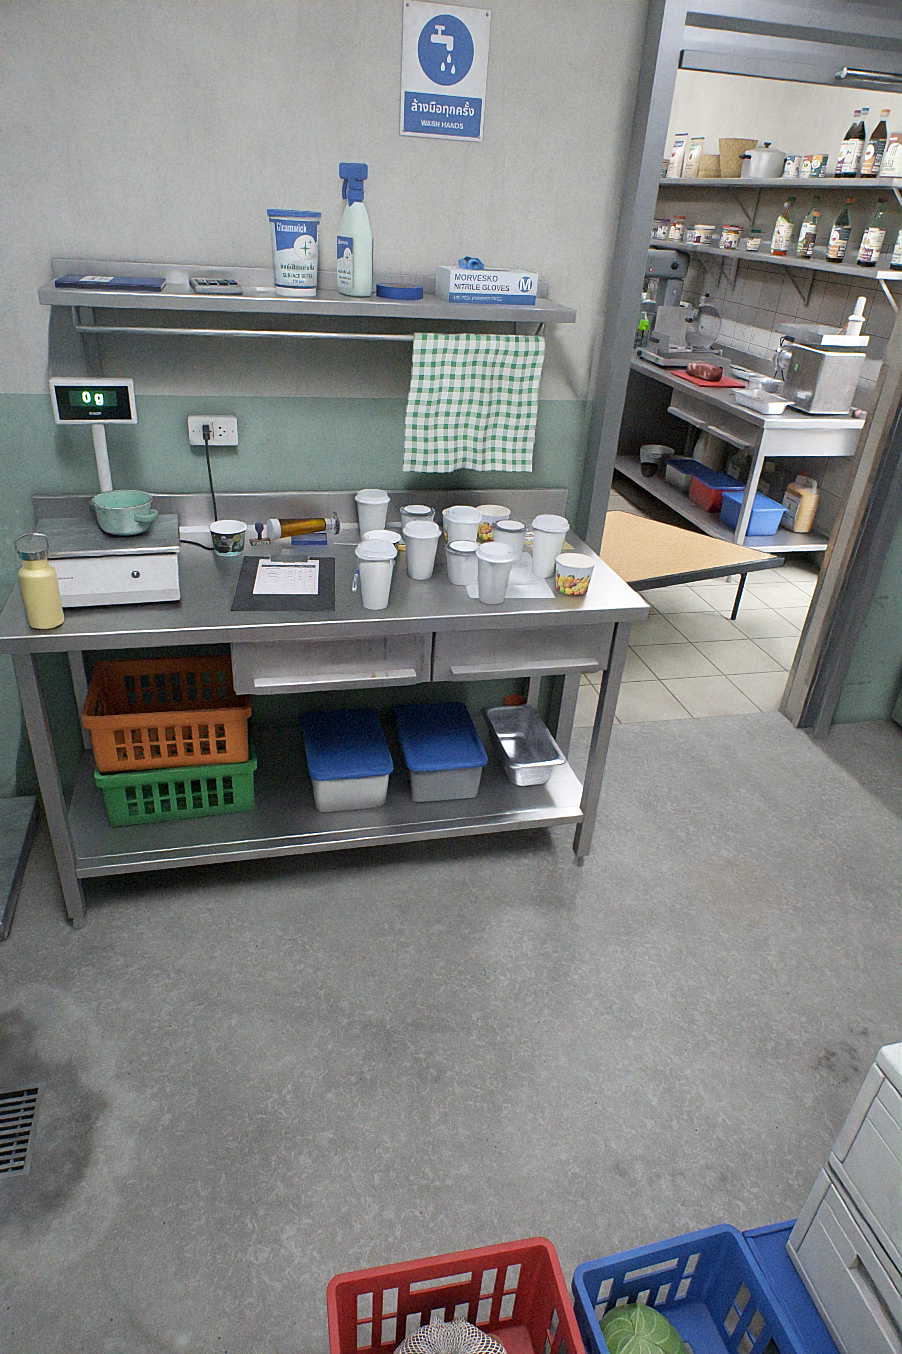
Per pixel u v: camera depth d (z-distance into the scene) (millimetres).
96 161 1879
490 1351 1274
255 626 1842
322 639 1926
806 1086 1907
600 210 2172
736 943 2269
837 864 2572
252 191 1975
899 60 2094
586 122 2065
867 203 4233
